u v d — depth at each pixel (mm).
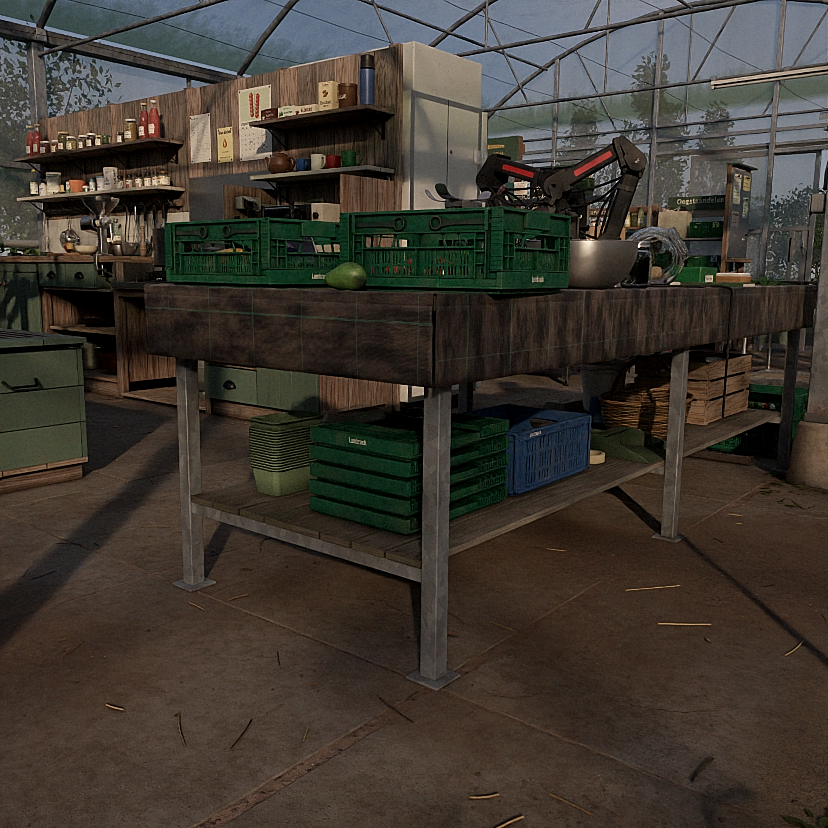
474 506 2008
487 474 2052
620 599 2143
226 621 1982
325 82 4485
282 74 4900
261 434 2130
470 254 1626
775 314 3086
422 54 4534
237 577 2267
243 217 4857
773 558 2463
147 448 3885
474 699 1633
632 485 3313
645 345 2222
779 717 1580
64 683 1676
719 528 2754
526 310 1739
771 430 3814
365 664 1773
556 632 1938
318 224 1914
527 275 1666
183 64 7674
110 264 5418
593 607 2089
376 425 2096
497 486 2117
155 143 5483
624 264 2147
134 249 5514
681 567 2378
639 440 2822
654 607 2094
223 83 5234
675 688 1685
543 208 2559
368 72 4321
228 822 1263
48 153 6221
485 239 1593
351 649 1842
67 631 1915
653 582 2259
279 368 1778
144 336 5454
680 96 9498
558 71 10361
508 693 1657
